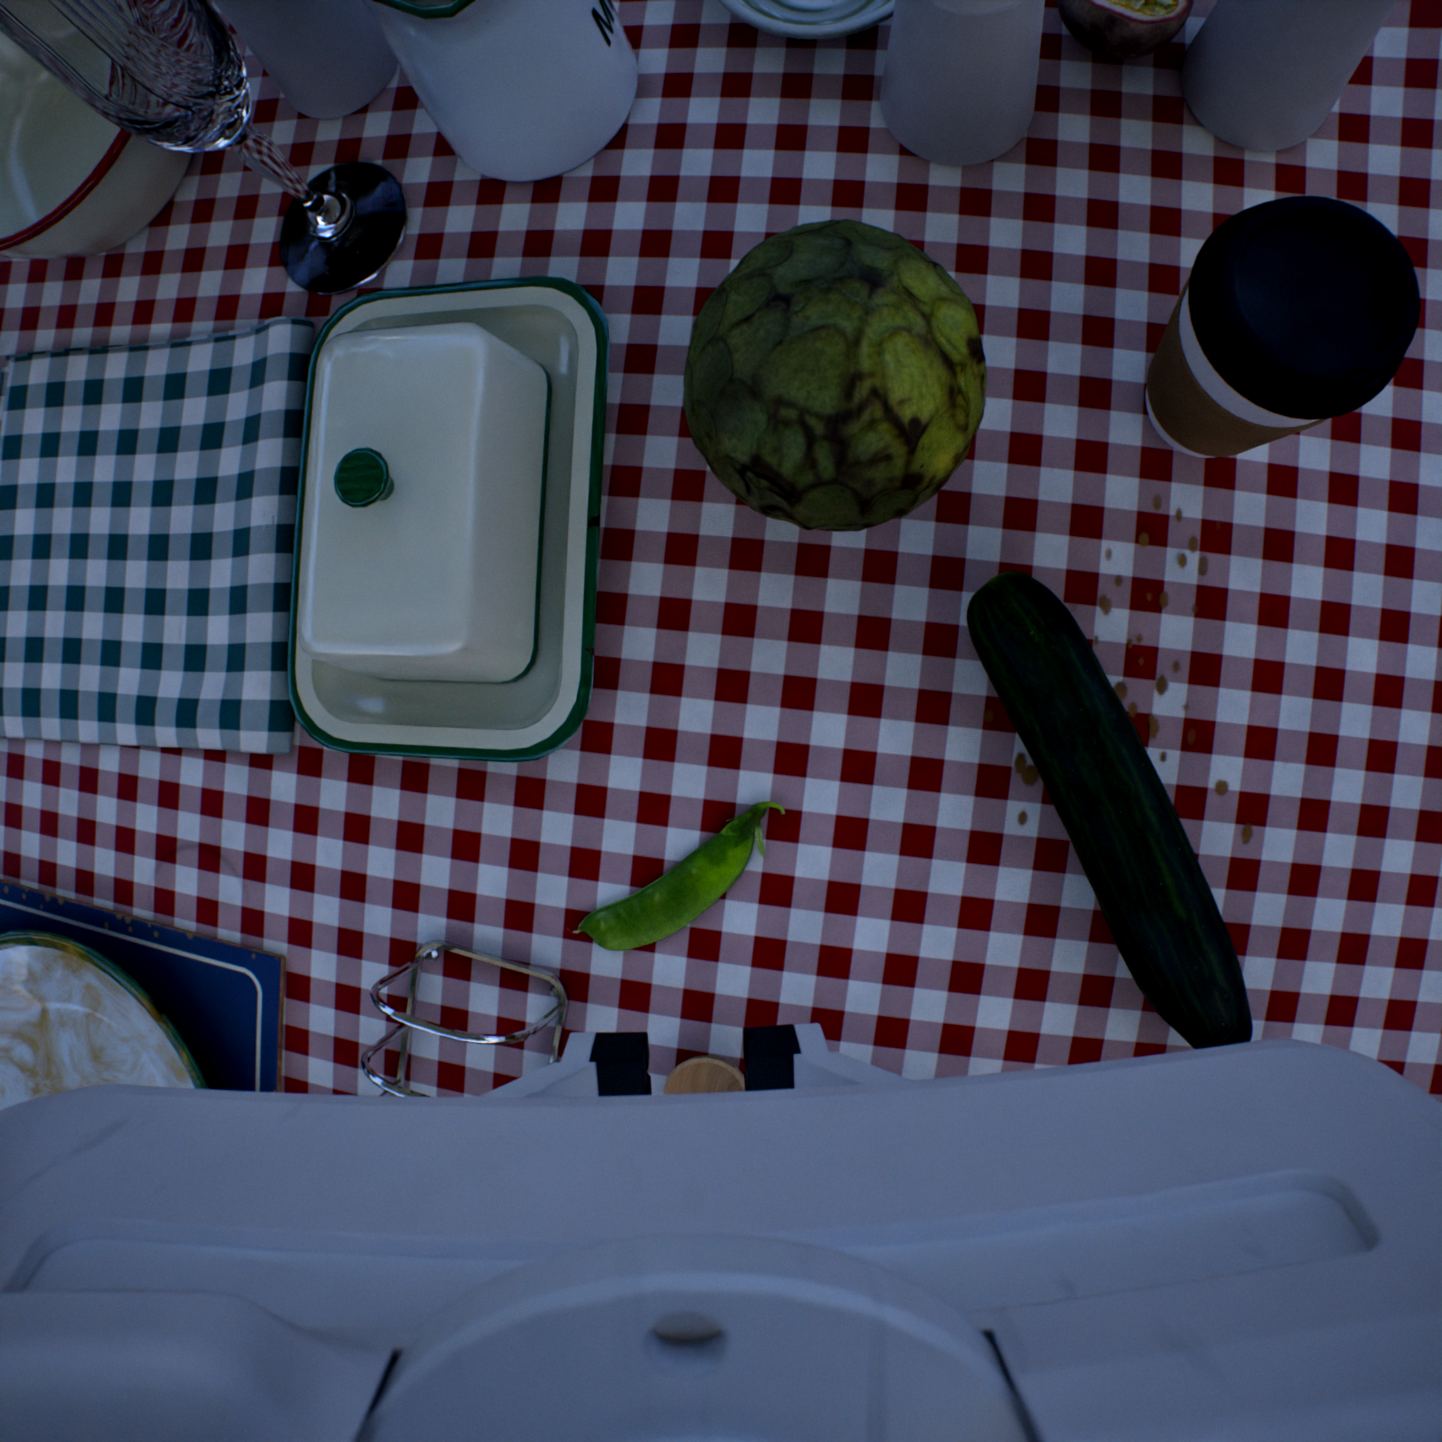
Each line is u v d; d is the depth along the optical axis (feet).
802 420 0.889
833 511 0.980
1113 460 1.128
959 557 1.158
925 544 1.164
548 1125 0.394
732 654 1.200
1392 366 0.753
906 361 0.867
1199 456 1.094
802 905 1.190
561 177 1.229
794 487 0.946
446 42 0.943
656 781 1.216
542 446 1.206
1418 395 1.066
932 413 0.894
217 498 1.295
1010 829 1.152
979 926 1.158
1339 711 1.088
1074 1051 1.141
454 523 1.045
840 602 1.180
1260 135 1.058
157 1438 0.193
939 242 1.155
